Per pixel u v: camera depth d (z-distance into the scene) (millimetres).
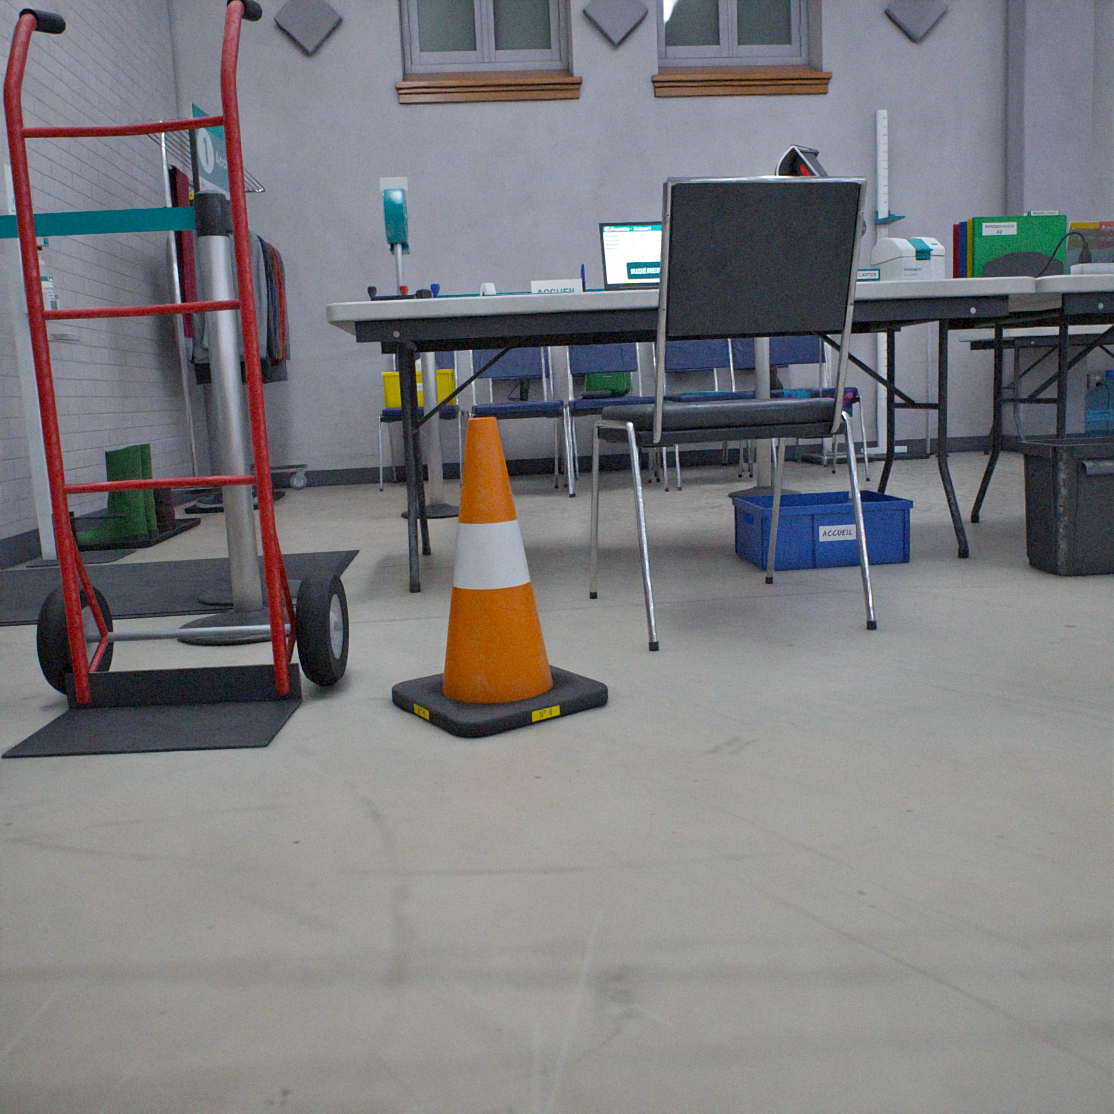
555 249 6093
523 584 1579
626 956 881
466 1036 780
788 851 1065
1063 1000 783
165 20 5628
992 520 3395
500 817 1189
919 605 2183
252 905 1003
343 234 5980
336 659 1757
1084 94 5983
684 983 836
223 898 1020
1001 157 6220
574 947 900
